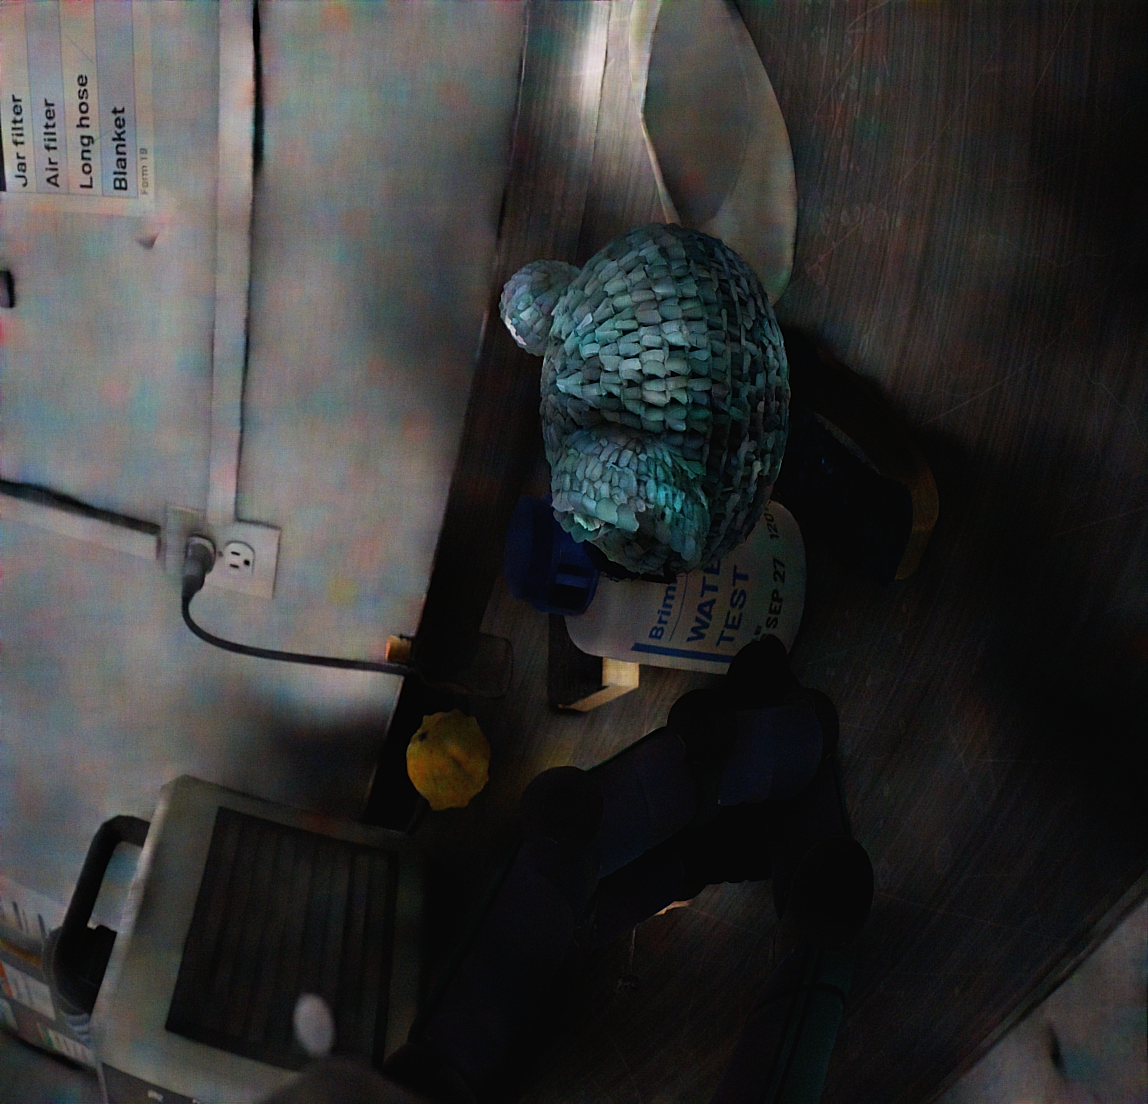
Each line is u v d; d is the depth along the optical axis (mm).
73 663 754
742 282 88
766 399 82
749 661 63
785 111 146
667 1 236
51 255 554
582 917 62
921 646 66
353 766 658
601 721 261
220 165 455
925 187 73
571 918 55
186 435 573
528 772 344
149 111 474
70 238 541
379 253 451
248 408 540
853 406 100
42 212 541
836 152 117
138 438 593
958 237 59
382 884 456
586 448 94
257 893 466
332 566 569
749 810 54
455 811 482
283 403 527
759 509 89
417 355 468
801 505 87
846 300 115
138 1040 389
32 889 1075
